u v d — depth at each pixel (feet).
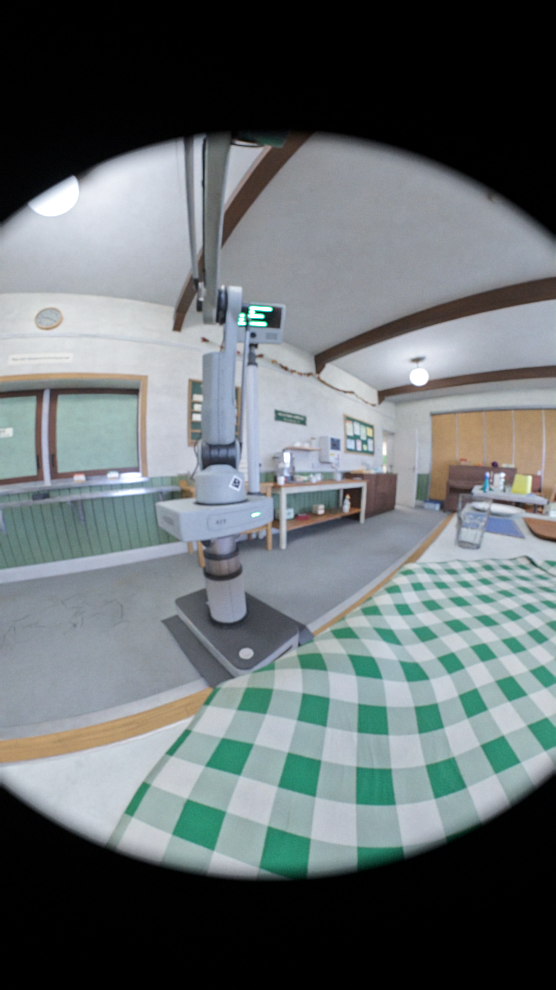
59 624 2.655
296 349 8.496
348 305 5.199
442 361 7.661
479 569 0.867
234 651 2.060
